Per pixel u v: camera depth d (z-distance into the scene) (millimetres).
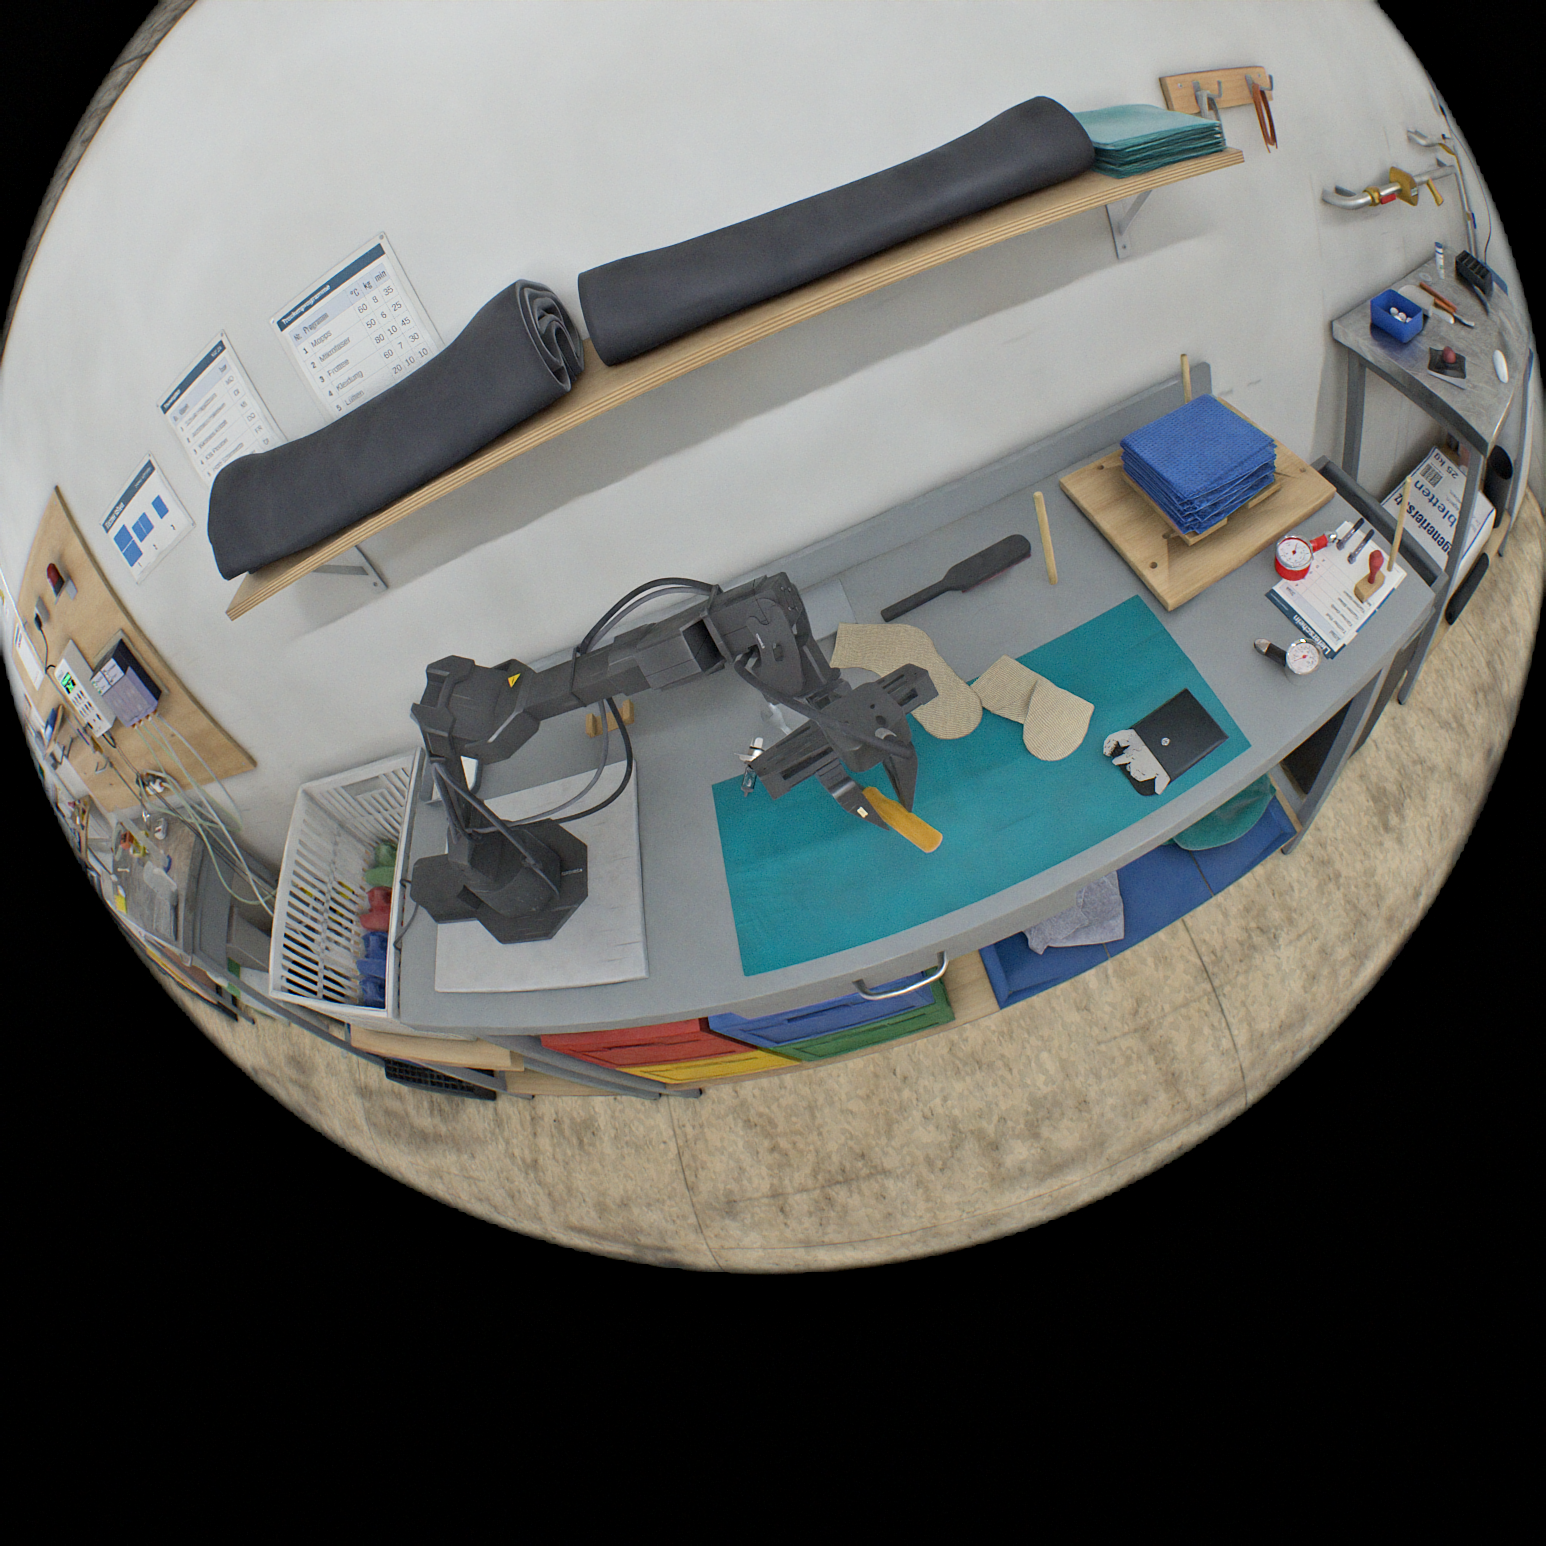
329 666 1113
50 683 978
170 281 712
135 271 675
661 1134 1045
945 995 1049
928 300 964
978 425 1078
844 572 1137
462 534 1027
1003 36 774
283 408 867
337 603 1049
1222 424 882
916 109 822
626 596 613
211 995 1189
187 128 594
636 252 869
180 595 977
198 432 843
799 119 812
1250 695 654
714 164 827
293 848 1082
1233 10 735
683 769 935
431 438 694
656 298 687
